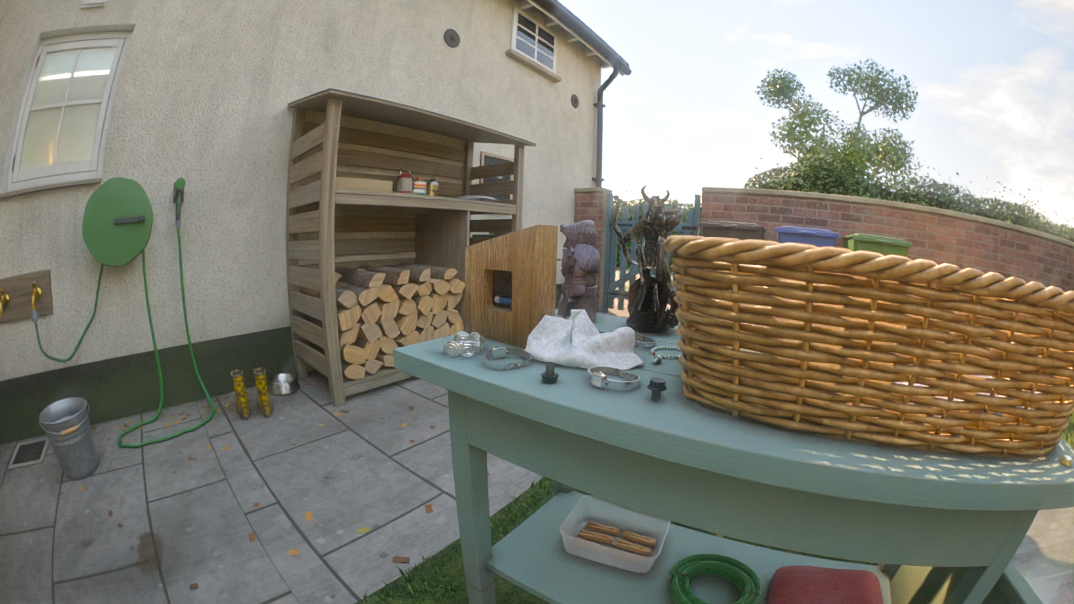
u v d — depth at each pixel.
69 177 0.710
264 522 0.810
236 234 1.568
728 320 0.330
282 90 1.603
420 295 2.040
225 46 1.235
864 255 0.237
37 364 0.590
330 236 1.536
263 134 1.583
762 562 0.575
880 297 0.235
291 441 1.278
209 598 0.476
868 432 0.261
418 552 0.842
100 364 0.945
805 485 0.254
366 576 0.724
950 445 0.206
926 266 0.206
